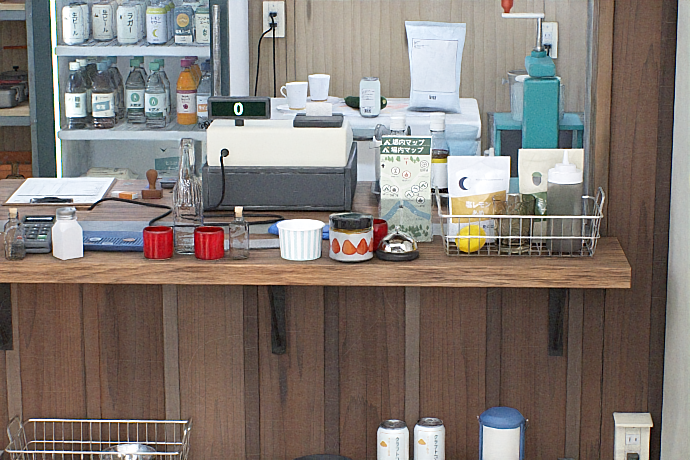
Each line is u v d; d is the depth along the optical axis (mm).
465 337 3658
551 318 3627
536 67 3827
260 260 3380
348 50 5940
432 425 3584
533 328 3647
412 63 5526
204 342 3688
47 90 5341
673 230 3456
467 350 3665
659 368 3647
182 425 3732
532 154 3470
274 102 5781
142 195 3976
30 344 3708
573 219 3348
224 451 3740
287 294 3656
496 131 3934
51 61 5325
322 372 3691
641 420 3637
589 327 3641
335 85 5969
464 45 5917
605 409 3678
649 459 3692
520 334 3651
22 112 5581
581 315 3629
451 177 3486
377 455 3593
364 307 3655
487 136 5847
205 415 3724
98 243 3509
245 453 3735
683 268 3318
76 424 3743
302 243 3365
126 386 3719
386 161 3469
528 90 3836
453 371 3676
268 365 3693
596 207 3459
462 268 3331
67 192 4037
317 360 3685
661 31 3492
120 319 3686
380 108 5542
